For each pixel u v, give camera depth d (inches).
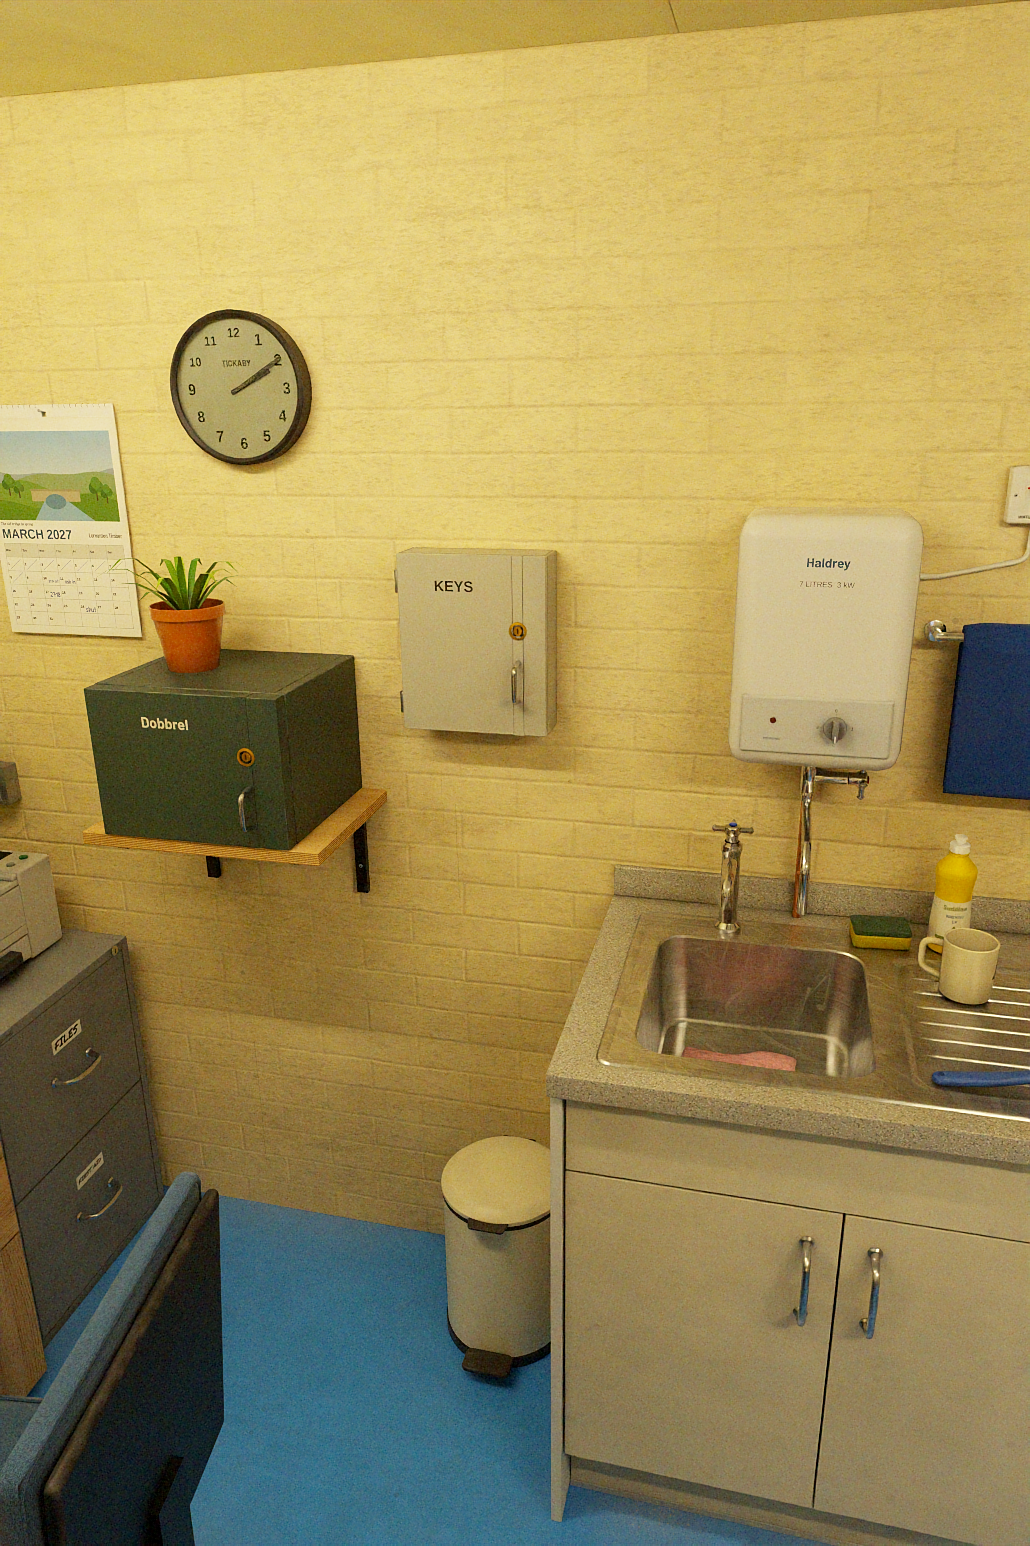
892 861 74.88
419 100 66.58
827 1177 57.85
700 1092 56.96
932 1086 57.46
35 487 81.37
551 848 81.02
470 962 86.07
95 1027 88.41
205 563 80.40
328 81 67.51
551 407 70.60
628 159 64.81
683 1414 65.78
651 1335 64.39
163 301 74.69
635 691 75.45
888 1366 60.88
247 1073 95.58
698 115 63.17
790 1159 58.05
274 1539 70.28
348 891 86.73
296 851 71.33
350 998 90.14
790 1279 60.59
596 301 67.83
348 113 67.83
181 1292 48.33
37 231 75.28
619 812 78.72
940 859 74.00
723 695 74.00
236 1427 78.07
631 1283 63.48
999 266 61.93
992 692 66.80
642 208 65.48
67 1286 87.12
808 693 65.03
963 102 59.83
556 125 65.17
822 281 64.38
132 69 67.30
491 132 66.17
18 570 84.04
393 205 68.94
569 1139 61.20
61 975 85.41
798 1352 62.11
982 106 59.68
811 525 62.14
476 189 67.43
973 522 66.63
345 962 89.07
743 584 64.23
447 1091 90.80
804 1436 64.02
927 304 63.43
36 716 88.68
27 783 91.14
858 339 64.91
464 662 74.11
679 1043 72.47
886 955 70.68
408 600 73.65
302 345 73.31
